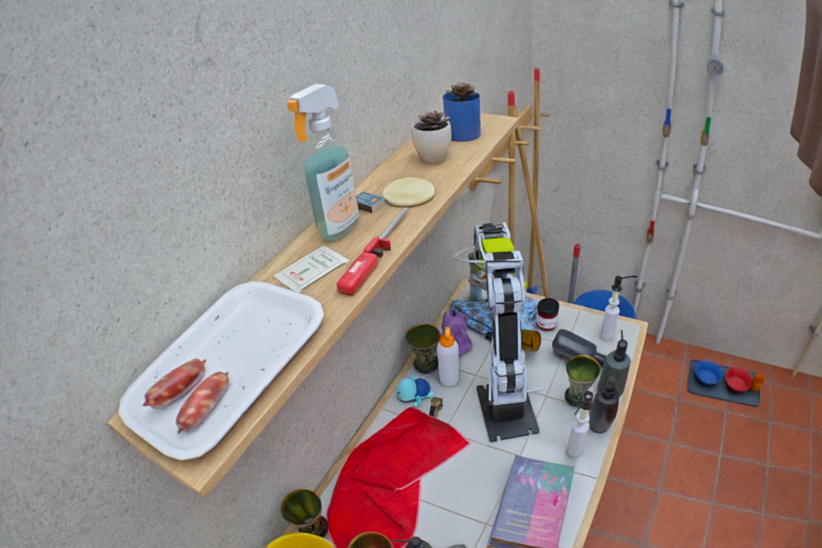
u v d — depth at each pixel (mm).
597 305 2408
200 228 709
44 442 508
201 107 654
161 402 593
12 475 459
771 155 1655
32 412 490
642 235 2173
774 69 1462
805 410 1895
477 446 1221
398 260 844
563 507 1014
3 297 440
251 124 751
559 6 1764
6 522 444
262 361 678
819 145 760
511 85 1786
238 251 793
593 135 2024
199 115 654
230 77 685
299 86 825
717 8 1414
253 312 760
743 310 2097
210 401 597
